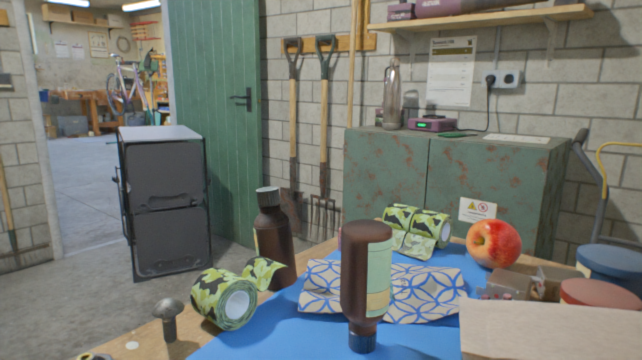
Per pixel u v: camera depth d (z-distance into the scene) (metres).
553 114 1.622
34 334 1.856
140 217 2.246
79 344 1.787
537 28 1.605
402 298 0.509
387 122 1.768
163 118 7.924
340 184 2.369
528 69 1.649
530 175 1.367
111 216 3.417
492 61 1.728
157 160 2.220
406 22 1.706
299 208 2.529
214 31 2.612
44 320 1.961
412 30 1.856
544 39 1.596
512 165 1.397
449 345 0.423
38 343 1.794
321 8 2.231
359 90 2.171
